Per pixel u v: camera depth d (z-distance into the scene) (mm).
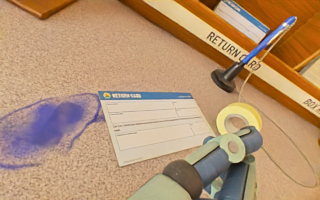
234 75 355
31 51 186
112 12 328
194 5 358
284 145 346
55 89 172
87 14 282
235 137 89
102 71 220
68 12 260
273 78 441
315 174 333
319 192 303
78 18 263
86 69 209
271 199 231
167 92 258
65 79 185
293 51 453
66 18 249
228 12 444
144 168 168
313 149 408
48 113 154
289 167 304
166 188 68
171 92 263
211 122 270
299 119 492
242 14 446
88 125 167
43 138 140
